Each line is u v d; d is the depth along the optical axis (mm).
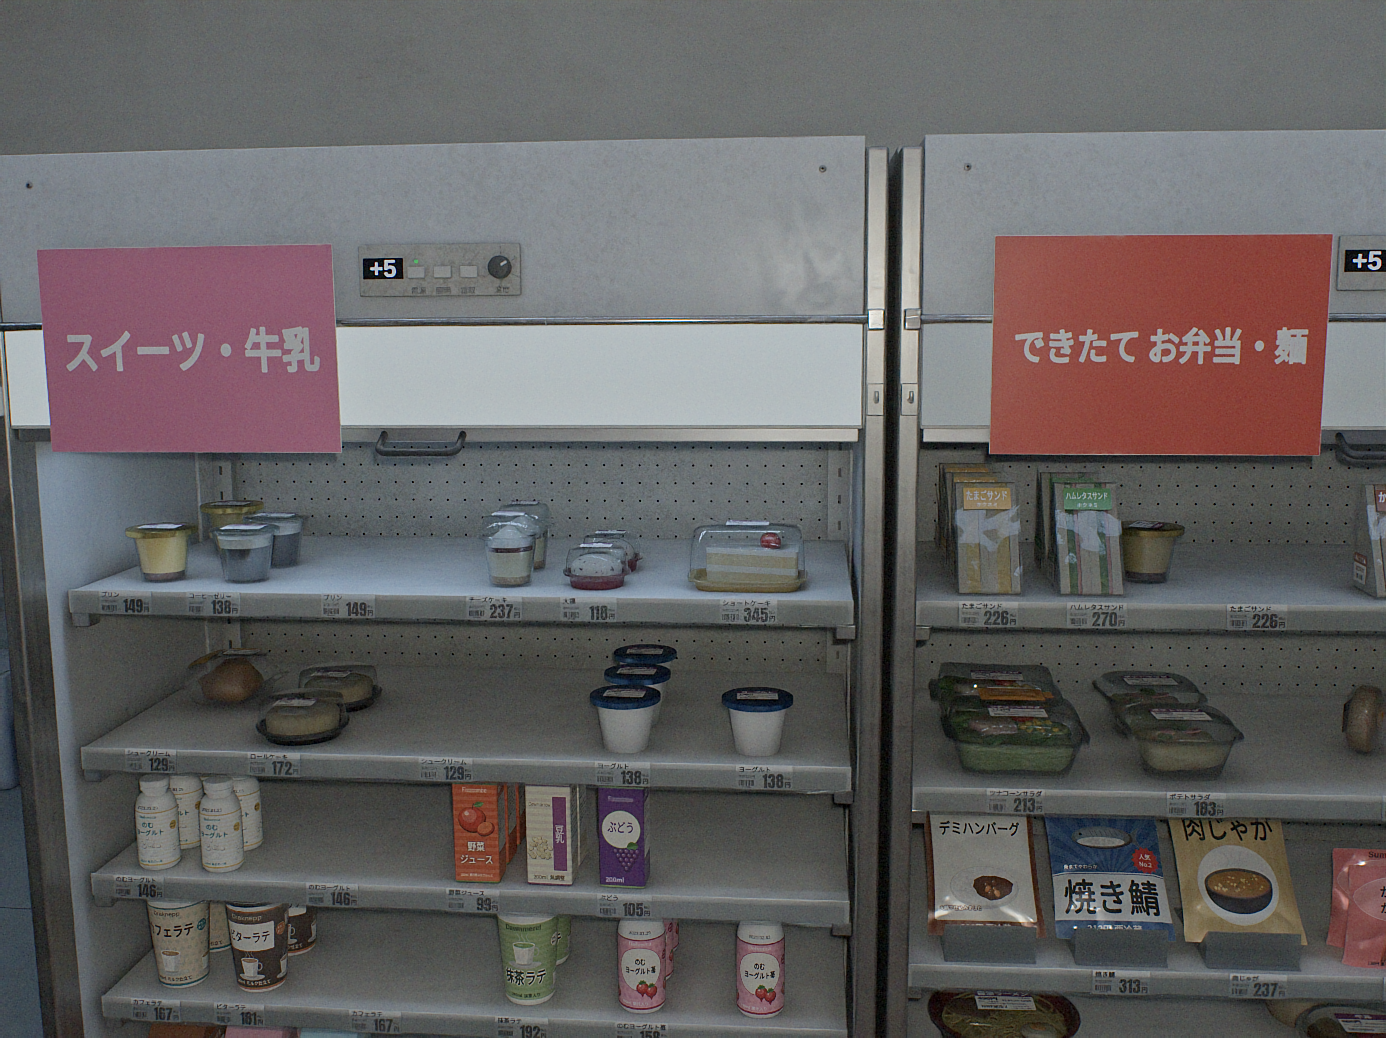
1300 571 1550
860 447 1463
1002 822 1566
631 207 1288
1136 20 1931
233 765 1496
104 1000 1554
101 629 1571
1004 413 1255
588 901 1480
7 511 1390
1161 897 1500
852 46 1972
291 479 1866
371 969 1624
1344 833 1802
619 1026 1497
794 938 1700
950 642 1814
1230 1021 1676
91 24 2070
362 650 1892
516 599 1436
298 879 1521
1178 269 1219
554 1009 1528
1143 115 1949
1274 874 1501
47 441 1389
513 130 2035
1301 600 1394
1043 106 1960
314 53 2045
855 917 1390
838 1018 1504
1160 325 1229
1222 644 1781
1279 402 1230
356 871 1543
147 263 1306
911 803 1347
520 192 1296
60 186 1337
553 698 1703
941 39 1959
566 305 1308
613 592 1462
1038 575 1539
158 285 1309
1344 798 1387
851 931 1467
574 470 1827
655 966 1511
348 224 1316
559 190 1292
